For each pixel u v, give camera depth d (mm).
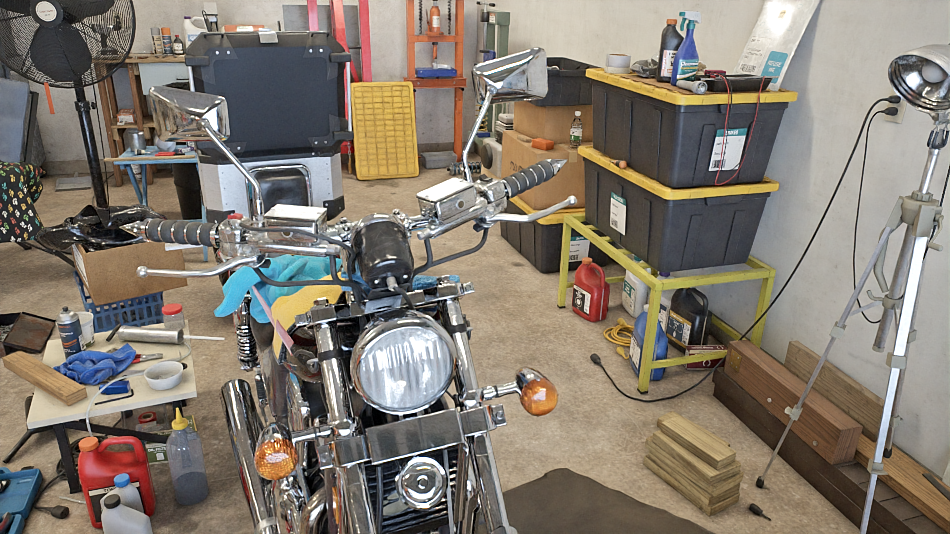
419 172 5994
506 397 2824
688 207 2658
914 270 1829
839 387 2442
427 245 1124
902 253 1883
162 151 3954
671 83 2648
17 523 2075
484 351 3166
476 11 6214
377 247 1033
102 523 1907
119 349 2409
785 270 2839
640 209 2825
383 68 6159
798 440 2407
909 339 2021
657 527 2161
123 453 2149
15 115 3511
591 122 4091
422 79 5912
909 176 2256
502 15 4982
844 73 2461
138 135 3945
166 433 2424
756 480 2360
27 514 2146
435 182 5717
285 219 1045
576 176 3951
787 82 2726
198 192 4380
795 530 2174
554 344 3240
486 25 5165
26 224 3510
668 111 2554
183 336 2495
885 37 2290
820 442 2303
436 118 6478
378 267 1025
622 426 2659
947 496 2076
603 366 3066
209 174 2169
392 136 5739
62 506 2158
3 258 4043
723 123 2564
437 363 1104
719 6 3068
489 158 4900
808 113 2639
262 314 1664
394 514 1279
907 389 2343
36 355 3047
